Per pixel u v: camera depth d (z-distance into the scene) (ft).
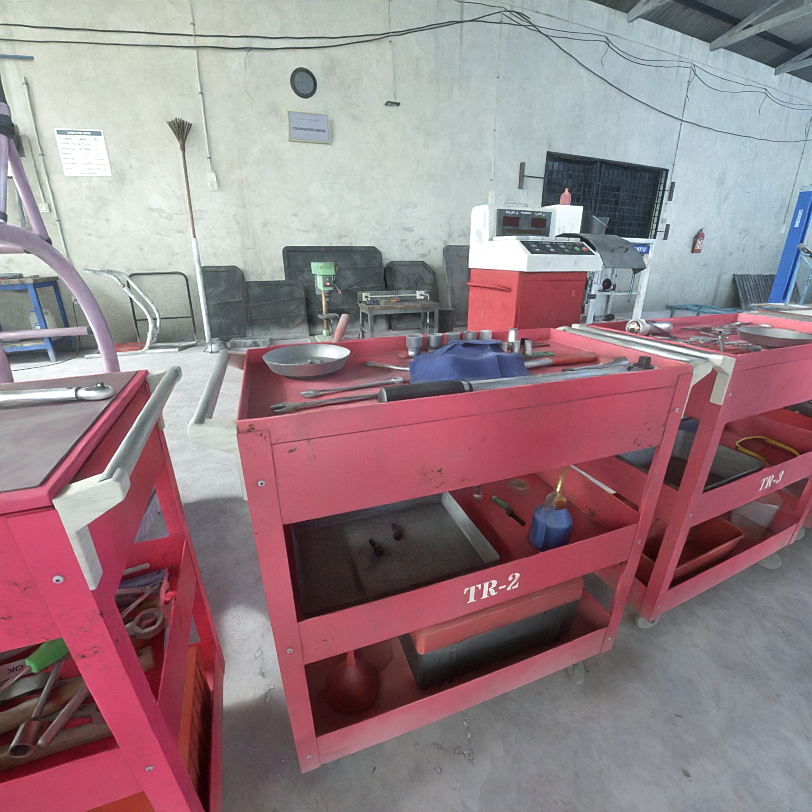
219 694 2.394
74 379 1.742
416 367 2.072
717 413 2.360
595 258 7.745
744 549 3.734
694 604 3.538
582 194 19.311
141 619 1.813
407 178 15.783
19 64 10.651
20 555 0.926
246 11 12.135
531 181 17.752
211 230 13.967
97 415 1.337
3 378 3.993
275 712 2.703
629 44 17.125
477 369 2.043
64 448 1.102
